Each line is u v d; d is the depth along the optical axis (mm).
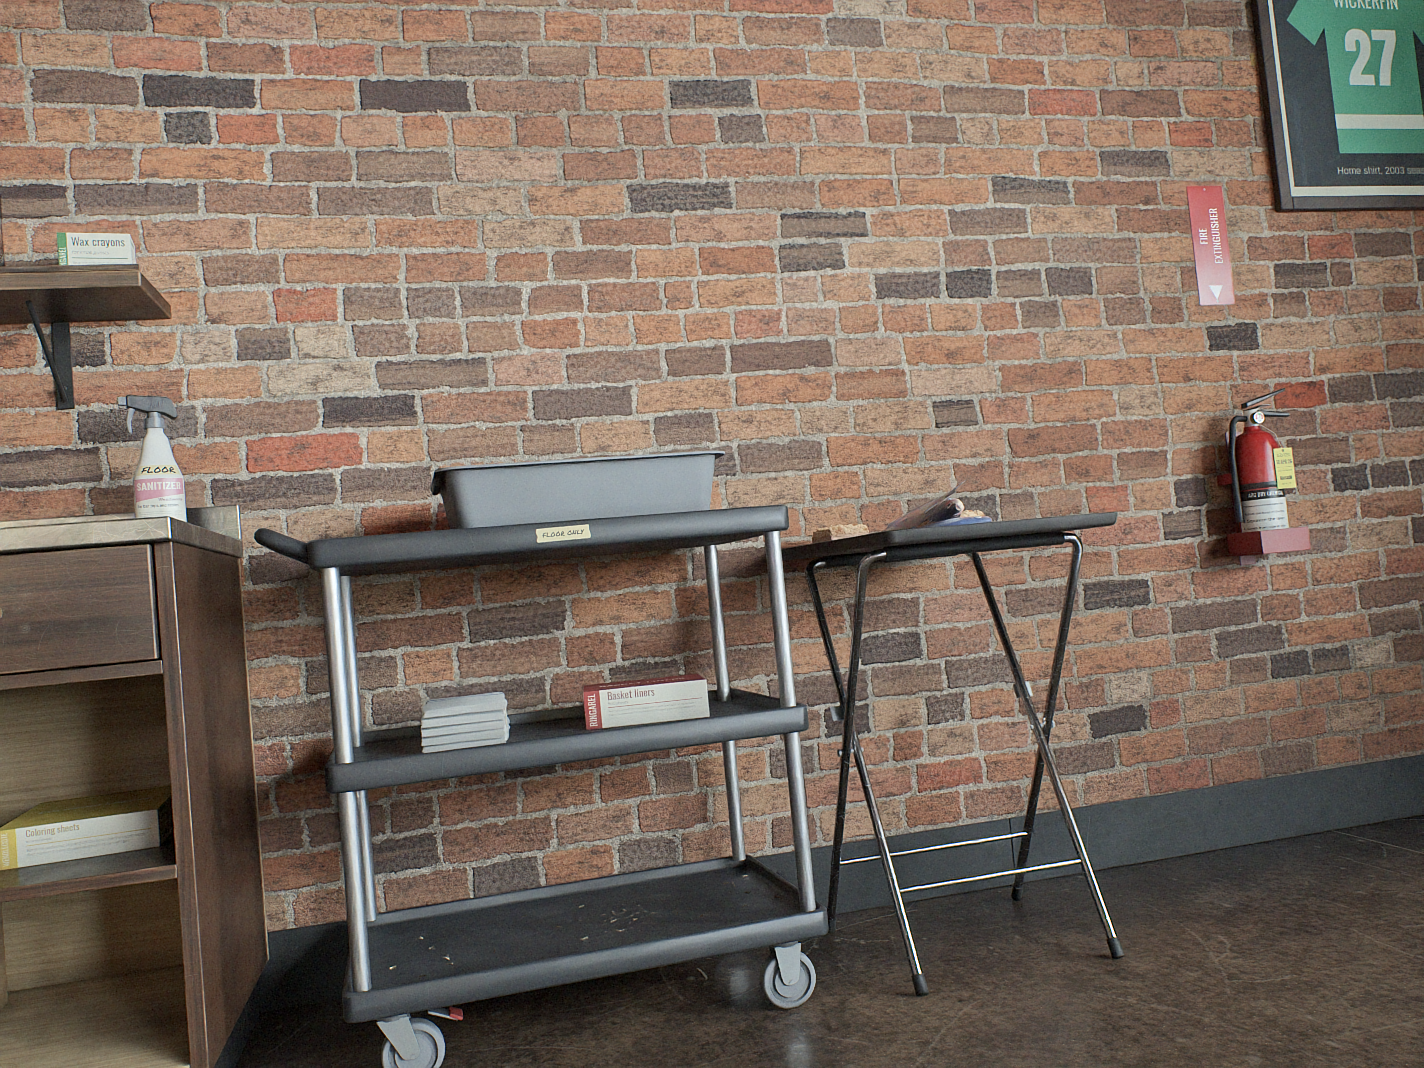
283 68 2341
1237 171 2865
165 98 2284
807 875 1956
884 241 2627
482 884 2321
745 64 2577
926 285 2644
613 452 2446
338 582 1793
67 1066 1692
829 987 2053
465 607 2351
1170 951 2073
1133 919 2269
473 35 2437
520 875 2340
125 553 1660
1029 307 2703
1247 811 2740
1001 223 2701
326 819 2261
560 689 2385
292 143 2335
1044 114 2748
